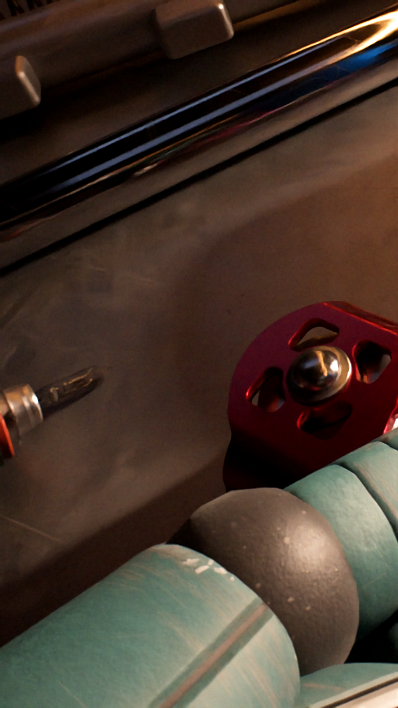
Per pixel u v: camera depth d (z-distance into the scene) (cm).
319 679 8.3
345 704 7.9
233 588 8.1
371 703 8.0
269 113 40.3
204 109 39.7
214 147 39.9
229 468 24.5
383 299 33.1
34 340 35.5
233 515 8.9
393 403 24.5
